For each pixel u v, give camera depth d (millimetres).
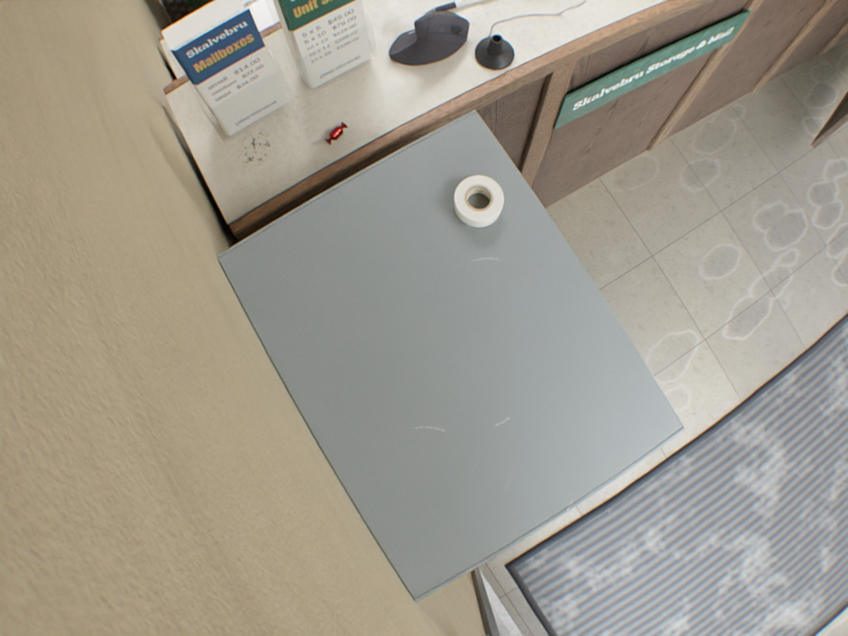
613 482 1745
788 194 1917
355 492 612
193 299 464
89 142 384
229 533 276
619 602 1669
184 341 383
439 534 605
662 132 1676
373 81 829
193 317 436
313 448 590
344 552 460
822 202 1914
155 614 172
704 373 1804
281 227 663
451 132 684
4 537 125
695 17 1022
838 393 1781
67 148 331
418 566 598
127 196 422
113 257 328
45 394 185
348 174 822
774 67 1677
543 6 855
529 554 1700
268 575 289
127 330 295
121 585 165
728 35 1152
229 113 763
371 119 817
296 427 571
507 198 670
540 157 1282
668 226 1890
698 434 1769
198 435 314
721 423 1768
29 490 147
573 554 1699
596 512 1722
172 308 396
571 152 1417
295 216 666
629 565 1691
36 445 163
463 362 637
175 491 247
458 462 618
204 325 455
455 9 853
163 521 220
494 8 854
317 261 656
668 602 1666
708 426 1773
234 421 393
